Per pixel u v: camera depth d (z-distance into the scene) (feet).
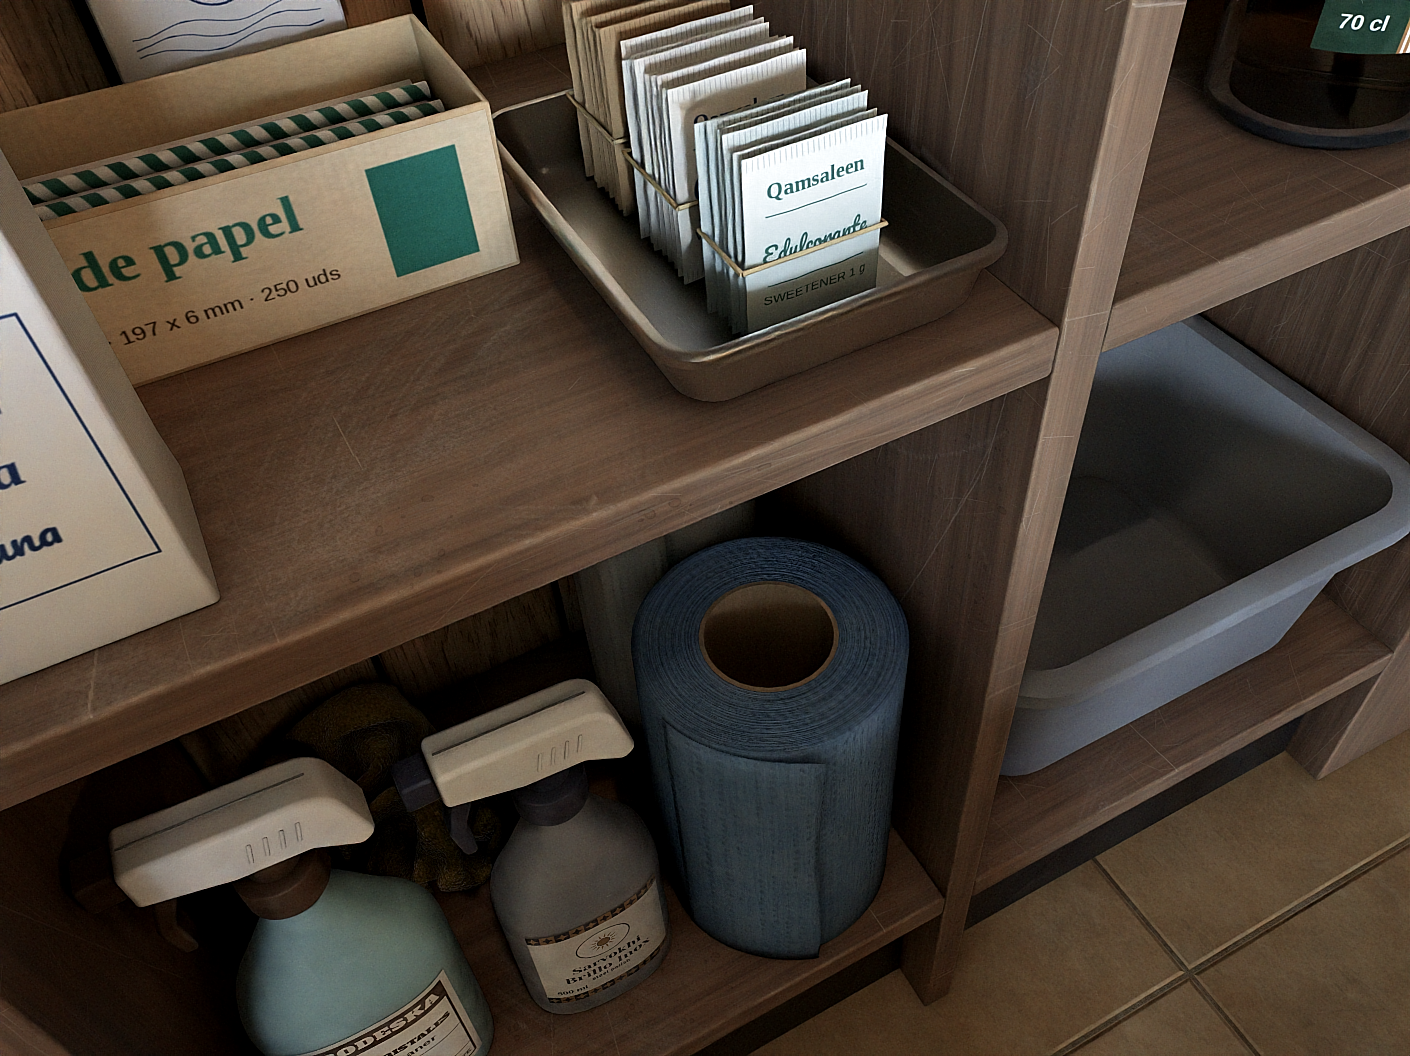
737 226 1.105
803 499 2.054
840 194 1.114
